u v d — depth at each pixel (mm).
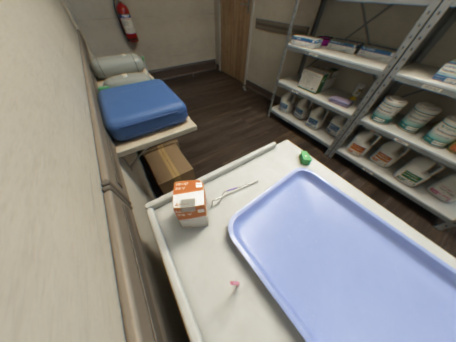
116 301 187
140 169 1034
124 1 2078
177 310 392
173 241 289
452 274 245
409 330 214
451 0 748
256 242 287
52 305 117
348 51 1277
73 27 1195
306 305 230
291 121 1811
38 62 294
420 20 840
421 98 1196
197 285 247
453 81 868
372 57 1176
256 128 1927
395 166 1362
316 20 1526
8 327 89
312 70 1481
